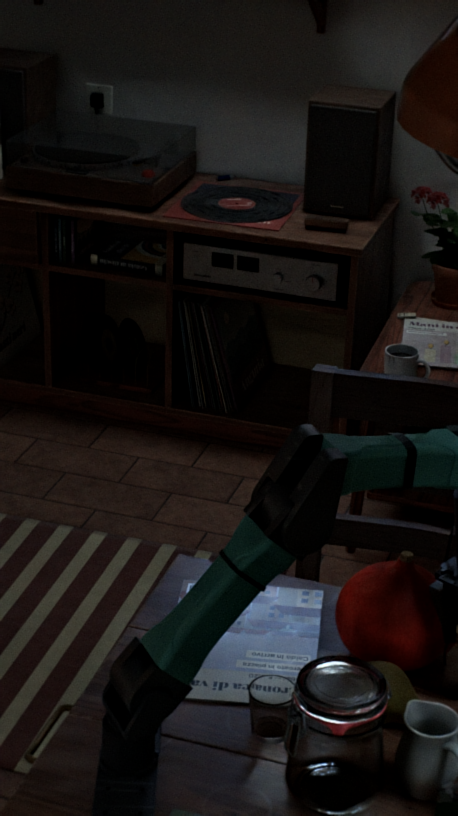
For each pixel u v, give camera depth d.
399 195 4.142
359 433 3.507
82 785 1.744
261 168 4.237
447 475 1.760
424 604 1.913
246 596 1.712
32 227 3.992
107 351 4.232
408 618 1.901
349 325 3.821
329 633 2.035
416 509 3.837
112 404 4.208
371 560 3.610
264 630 2.030
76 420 4.229
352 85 4.054
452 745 1.691
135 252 4.059
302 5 4.007
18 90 4.056
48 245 4.029
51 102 4.220
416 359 3.431
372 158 3.823
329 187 3.891
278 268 3.861
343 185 3.876
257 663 1.962
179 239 3.945
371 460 1.705
